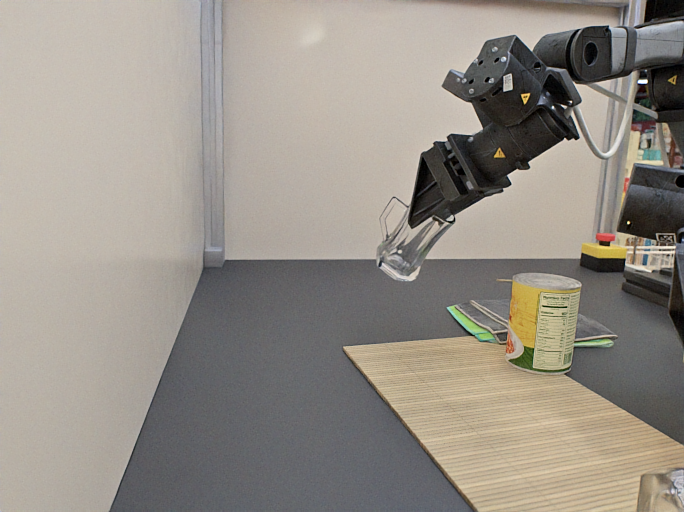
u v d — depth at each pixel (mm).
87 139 325
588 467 431
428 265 1195
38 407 248
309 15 1117
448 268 1171
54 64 269
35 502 243
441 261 1242
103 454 356
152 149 539
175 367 611
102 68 357
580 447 461
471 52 1187
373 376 594
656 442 472
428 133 1208
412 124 1198
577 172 1285
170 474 413
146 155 508
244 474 416
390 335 739
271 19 1107
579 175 1288
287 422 498
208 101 1082
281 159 1167
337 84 1155
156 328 559
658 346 725
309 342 703
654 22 688
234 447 453
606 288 1036
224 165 1150
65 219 286
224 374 597
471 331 744
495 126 607
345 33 1136
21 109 231
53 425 267
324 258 1227
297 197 1189
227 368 613
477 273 1131
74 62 300
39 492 248
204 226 1131
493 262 1249
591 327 735
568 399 551
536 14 1193
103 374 358
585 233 1322
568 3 1200
